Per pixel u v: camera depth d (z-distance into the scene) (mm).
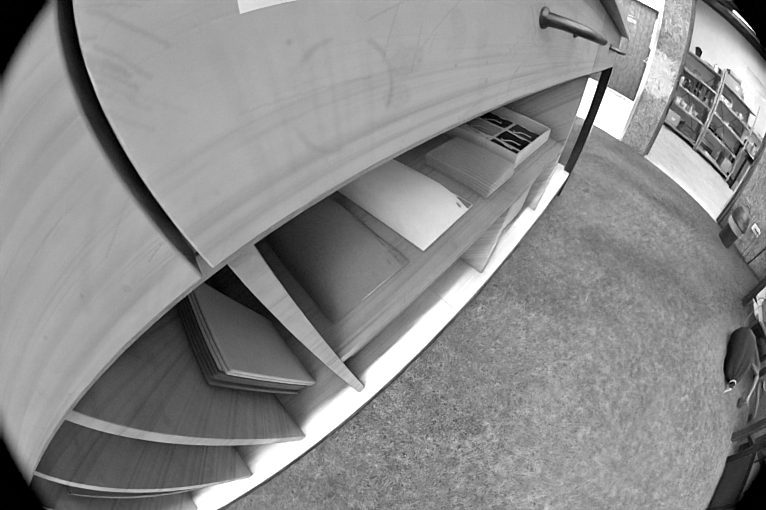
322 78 69
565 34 161
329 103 77
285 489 506
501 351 742
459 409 645
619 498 359
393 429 625
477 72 118
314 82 68
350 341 336
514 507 450
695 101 1706
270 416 409
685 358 592
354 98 82
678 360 599
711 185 1487
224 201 71
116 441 159
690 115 1958
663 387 556
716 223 1080
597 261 910
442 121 126
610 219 1062
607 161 1413
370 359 597
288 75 61
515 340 759
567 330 761
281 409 495
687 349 607
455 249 420
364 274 379
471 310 828
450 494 497
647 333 703
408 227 431
